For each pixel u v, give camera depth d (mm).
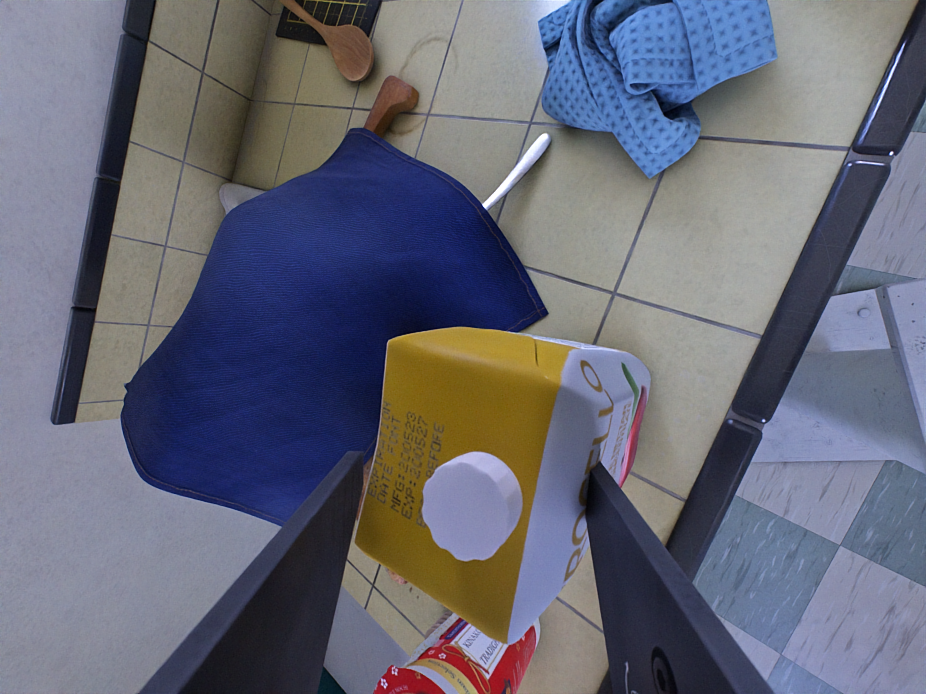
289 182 315
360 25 396
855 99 201
